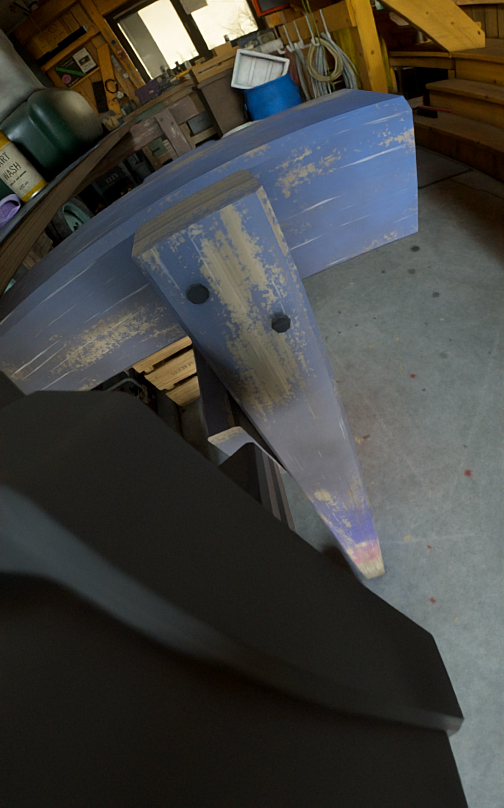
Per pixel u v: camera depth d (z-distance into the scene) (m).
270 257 0.097
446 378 0.779
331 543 0.716
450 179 1.163
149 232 0.099
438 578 0.569
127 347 0.159
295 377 0.139
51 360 0.152
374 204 0.116
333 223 0.122
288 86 1.444
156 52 2.672
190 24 2.215
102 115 2.844
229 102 1.869
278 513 0.073
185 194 0.103
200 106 3.048
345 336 0.992
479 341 0.778
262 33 2.266
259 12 1.193
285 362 0.131
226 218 0.086
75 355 0.154
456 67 1.065
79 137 0.479
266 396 0.145
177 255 0.093
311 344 0.126
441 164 1.241
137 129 0.694
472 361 0.763
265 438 0.170
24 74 0.378
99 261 0.115
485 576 0.522
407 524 0.659
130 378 1.055
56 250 0.143
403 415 0.790
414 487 0.693
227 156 0.101
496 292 0.816
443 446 0.704
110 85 2.589
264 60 1.390
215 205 0.087
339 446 0.185
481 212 0.990
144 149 3.020
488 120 1.005
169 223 0.095
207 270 0.098
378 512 0.704
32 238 0.202
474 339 0.788
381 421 0.810
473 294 0.852
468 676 0.431
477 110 1.022
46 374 0.159
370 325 0.970
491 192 1.017
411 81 2.197
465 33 0.884
